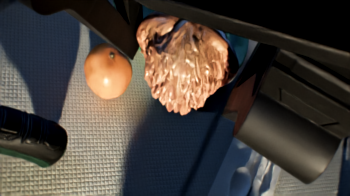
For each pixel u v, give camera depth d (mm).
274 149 78
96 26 123
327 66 58
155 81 134
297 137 75
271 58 78
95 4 118
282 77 66
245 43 556
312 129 74
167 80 132
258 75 93
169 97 137
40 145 345
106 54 421
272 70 66
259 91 77
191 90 133
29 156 349
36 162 361
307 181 79
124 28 142
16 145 334
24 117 341
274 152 79
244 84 111
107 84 418
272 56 78
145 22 138
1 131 324
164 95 140
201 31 129
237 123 87
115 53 426
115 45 141
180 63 128
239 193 459
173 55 128
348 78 57
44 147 348
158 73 133
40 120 351
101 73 415
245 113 81
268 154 80
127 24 143
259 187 476
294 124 75
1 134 324
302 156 76
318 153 74
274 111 76
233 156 486
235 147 495
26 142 337
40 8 96
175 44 128
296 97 70
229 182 464
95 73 417
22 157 350
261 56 120
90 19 119
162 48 130
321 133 74
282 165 80
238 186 465
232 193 453
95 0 117
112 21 132
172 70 129
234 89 141
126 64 430
